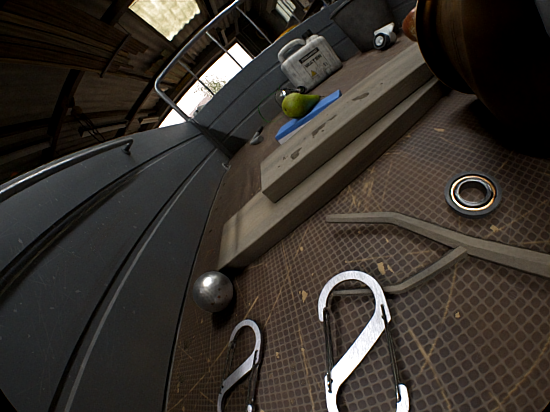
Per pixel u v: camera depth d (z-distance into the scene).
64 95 1.294
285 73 0.738
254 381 0.087
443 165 0.098
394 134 0.144
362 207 0.132
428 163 0.109
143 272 0.208
